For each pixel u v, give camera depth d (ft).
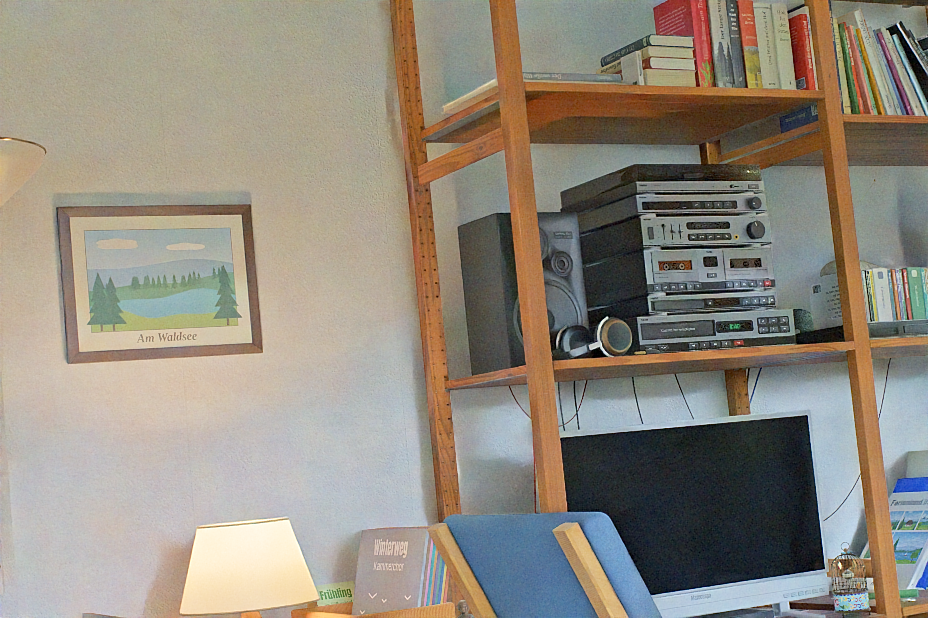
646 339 11.643
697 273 11.932
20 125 11.486
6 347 11.243
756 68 12.137
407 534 10.762
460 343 12.882
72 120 11.664
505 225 11.691
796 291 14.509
